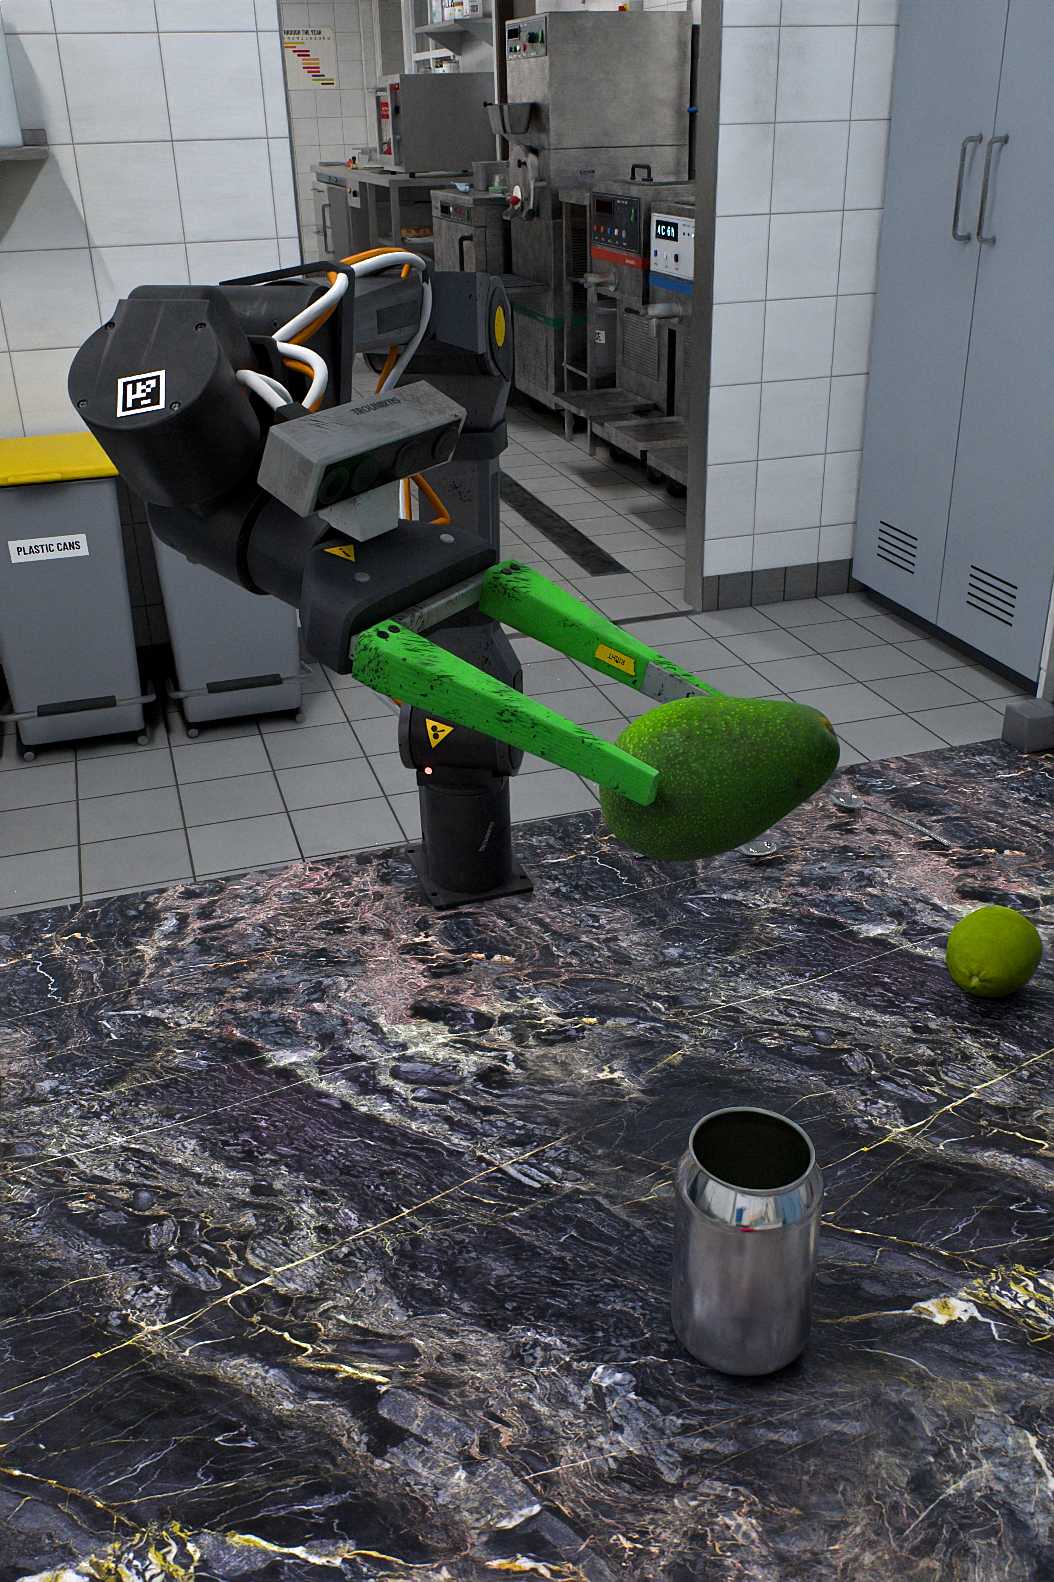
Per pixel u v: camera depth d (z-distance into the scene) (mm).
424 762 984
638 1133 782
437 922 989
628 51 5185
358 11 10710
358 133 11080
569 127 5236
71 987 926
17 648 2840
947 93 3036
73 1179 759
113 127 2821
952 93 3020
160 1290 686
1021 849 1066
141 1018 892
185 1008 901
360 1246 709
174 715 3168
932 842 1079
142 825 2681
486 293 809
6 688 3240
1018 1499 573
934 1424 606
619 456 5294
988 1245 700
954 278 3116
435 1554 557
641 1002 896
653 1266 692
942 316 3182
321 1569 553
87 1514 577
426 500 917
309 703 3214
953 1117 788
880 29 3211
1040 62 2738
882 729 3008
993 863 1047
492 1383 631
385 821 2673
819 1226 606
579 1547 558
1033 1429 603
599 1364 639
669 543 4313
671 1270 690
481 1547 559
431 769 988
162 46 2787
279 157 2939
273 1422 615
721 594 3720
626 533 4424
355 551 525
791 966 929
